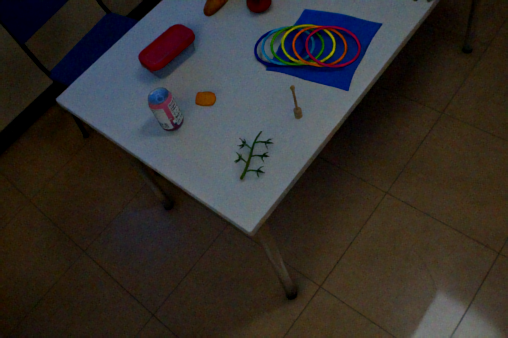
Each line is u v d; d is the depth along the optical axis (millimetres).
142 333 1752
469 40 2058
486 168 1804
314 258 1765
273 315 1685
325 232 1810
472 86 2018
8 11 1741
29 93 2404
